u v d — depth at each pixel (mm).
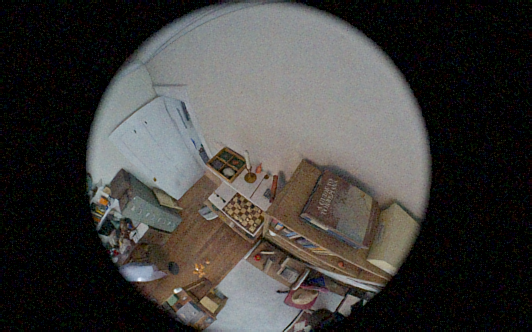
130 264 709
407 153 197
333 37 150
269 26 201
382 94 173
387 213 298
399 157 226
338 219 302
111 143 926
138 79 857
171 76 692
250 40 266
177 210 2326
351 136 323
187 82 640
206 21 229
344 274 577
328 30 141
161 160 1712
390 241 210
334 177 382
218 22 234
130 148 1139
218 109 675
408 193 244
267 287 1506
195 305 776
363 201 323
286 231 537
